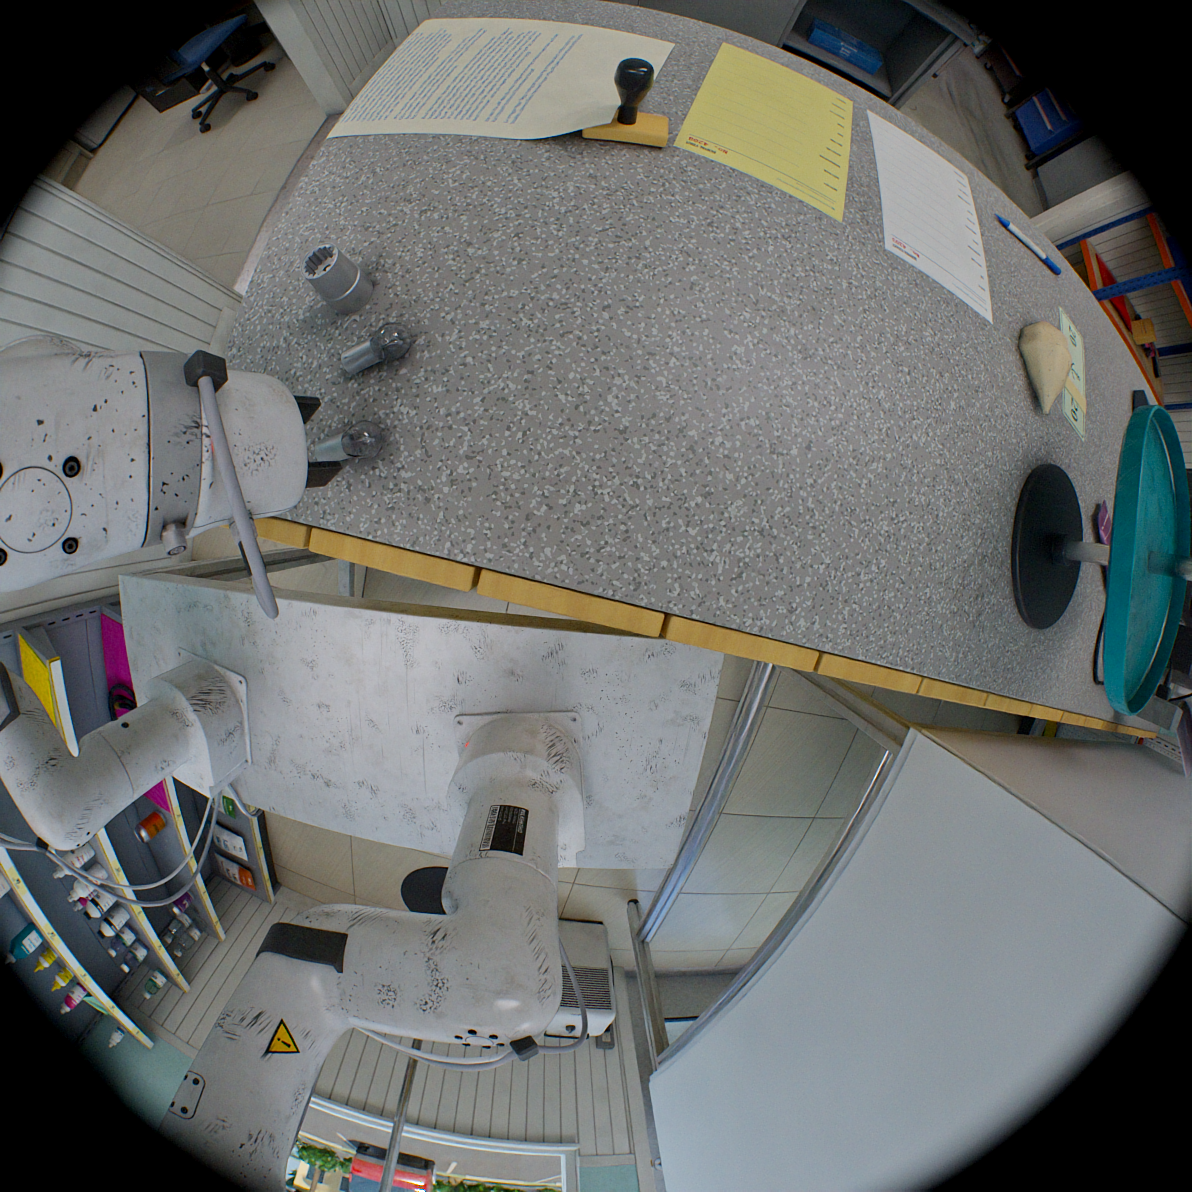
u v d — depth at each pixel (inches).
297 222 7.30
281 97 28.47
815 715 52.17
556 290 8.29
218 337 36.11
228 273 36.63
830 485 9.39
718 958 61.73
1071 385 8.93
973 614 10.32
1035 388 8.82
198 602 14.21
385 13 18.96
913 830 16.65
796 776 53.88
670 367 8.75
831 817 56.09
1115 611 5.23
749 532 9.50
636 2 15.85
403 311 8.17
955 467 9.43
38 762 5.08
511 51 6.24
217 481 4.49
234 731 14.26
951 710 54.21
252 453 5.01
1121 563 4.95
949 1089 5.30
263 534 8.98
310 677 15.06
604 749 16.12
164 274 23.08
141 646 14.36
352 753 15.73
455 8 5.25
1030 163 30.12
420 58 6.02
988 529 9.84
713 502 9.34
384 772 15.94
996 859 10.96
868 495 9.47
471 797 12.59
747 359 8.76
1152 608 5.85
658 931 58.71
